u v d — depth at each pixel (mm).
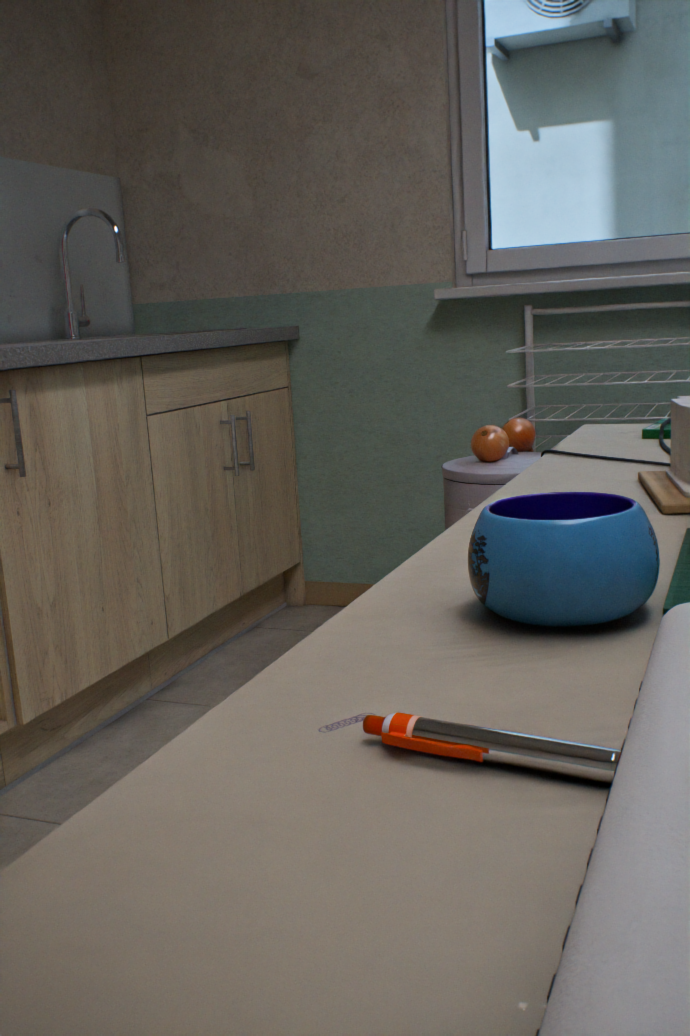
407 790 385
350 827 360
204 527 2664
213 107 3061
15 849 1832
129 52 3128
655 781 174
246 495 2881
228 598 2793
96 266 3115
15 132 2782
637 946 129
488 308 2871
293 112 2970
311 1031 258
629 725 228
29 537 2020
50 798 2025
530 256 2801
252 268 3120
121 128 3192
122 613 2324
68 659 2143
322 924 303
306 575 3269
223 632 2903
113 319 3203
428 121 2828
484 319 2882
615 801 174
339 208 2977
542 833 348
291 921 306
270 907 314
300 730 447
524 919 300
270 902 316
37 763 2155
